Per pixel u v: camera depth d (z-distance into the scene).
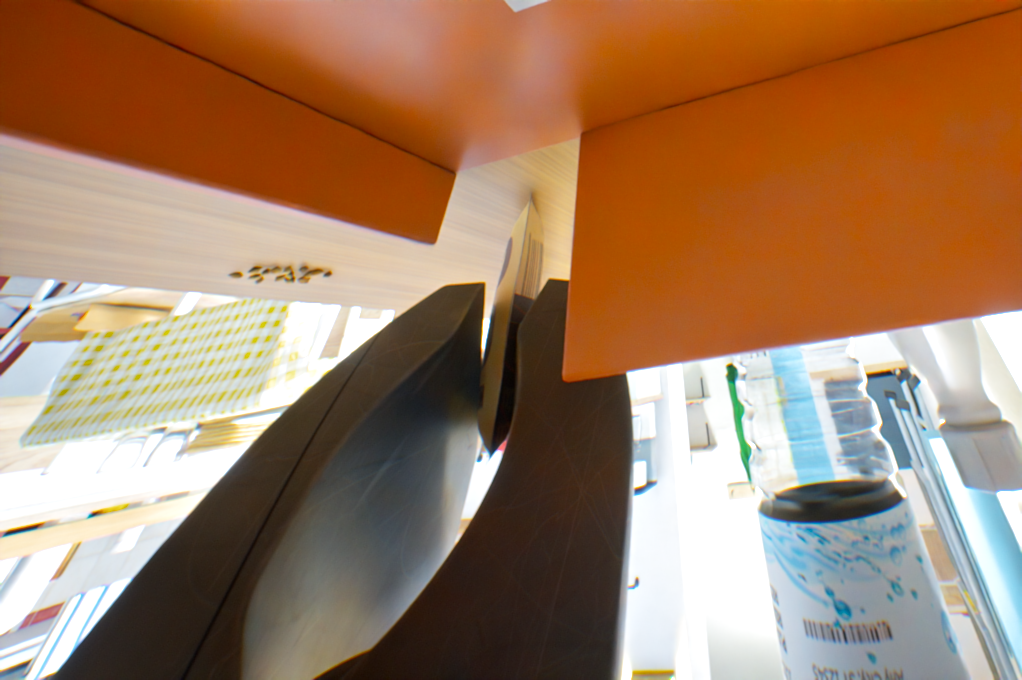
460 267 0.190
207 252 0.137
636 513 2.103
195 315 1.014
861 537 0.114
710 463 3.623
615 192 0.080
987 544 0.881
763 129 0.078
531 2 0.059
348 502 0.068
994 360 1.042
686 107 0.088
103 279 0.146
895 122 0.070
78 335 1.219
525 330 0.094
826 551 0.114
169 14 0.056
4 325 2.505
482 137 0.092
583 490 0.061
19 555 1.123
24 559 1.162
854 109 0.075
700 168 0.077
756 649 2.913
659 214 0.074
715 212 0.071
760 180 0.072
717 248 0.067
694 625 1.879
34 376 1.280
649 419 2.217
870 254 0.059
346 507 0.067
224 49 0.062
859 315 0.055
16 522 1.130
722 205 0.071
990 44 0.074
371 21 0.061
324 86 0.071
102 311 1.156
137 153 0.053
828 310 0.056
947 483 0.953
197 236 0.126
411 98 0.077
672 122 0.087
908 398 1.394
